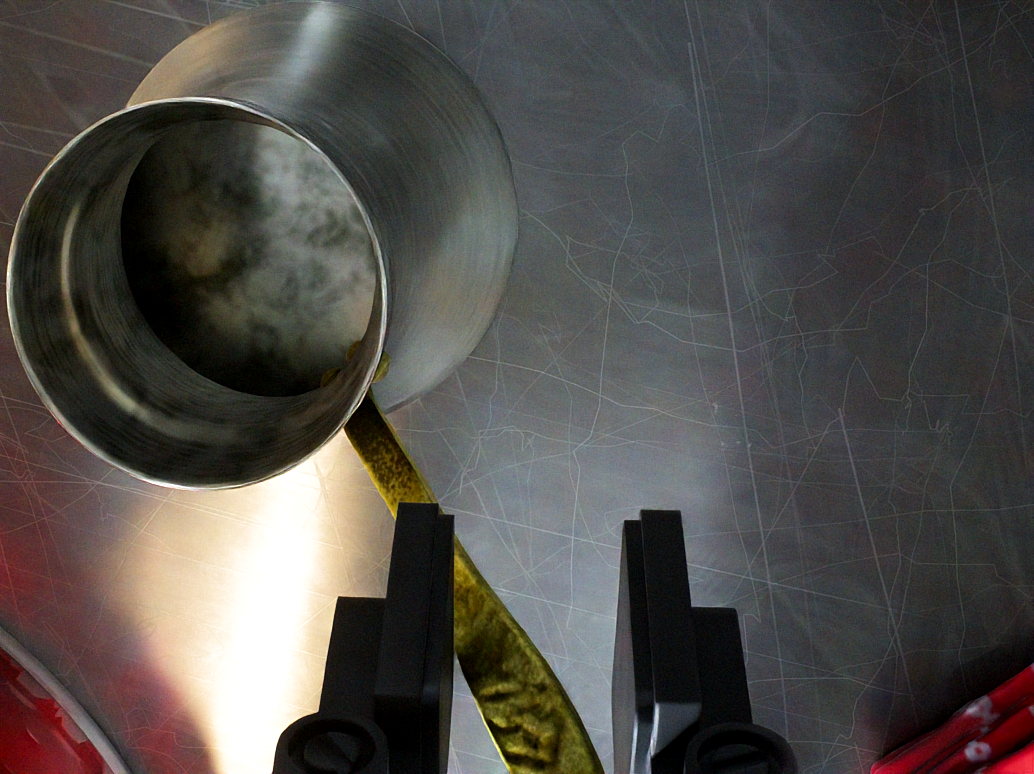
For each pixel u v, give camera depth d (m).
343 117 0.280
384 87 0.297
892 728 0.339
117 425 0.262
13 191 0.329
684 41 0.312
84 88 0.323
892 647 0.335
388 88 0.298
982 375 0.321
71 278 0.265
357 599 0.214
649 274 0.322
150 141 0.264
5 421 0.340
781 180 0.316
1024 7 0.304
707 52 0.312
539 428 0.331
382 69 0.301
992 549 0.329
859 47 0.309
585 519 0.334
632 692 0.194
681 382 0.326
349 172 0.245
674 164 0.317
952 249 0.316
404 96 0.299
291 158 0.321
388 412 0.327
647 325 0.325
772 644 0.337
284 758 0.180
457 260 0.303
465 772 0.349
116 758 0.352
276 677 0.348
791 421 0.326
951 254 0.316
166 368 0.287
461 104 0.309
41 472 0.342
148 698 0.352
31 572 0.347
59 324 0.263
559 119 0.317
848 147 0.313
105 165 0.260
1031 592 0.330
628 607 0.205
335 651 0.205
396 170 0.283
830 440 0.327
